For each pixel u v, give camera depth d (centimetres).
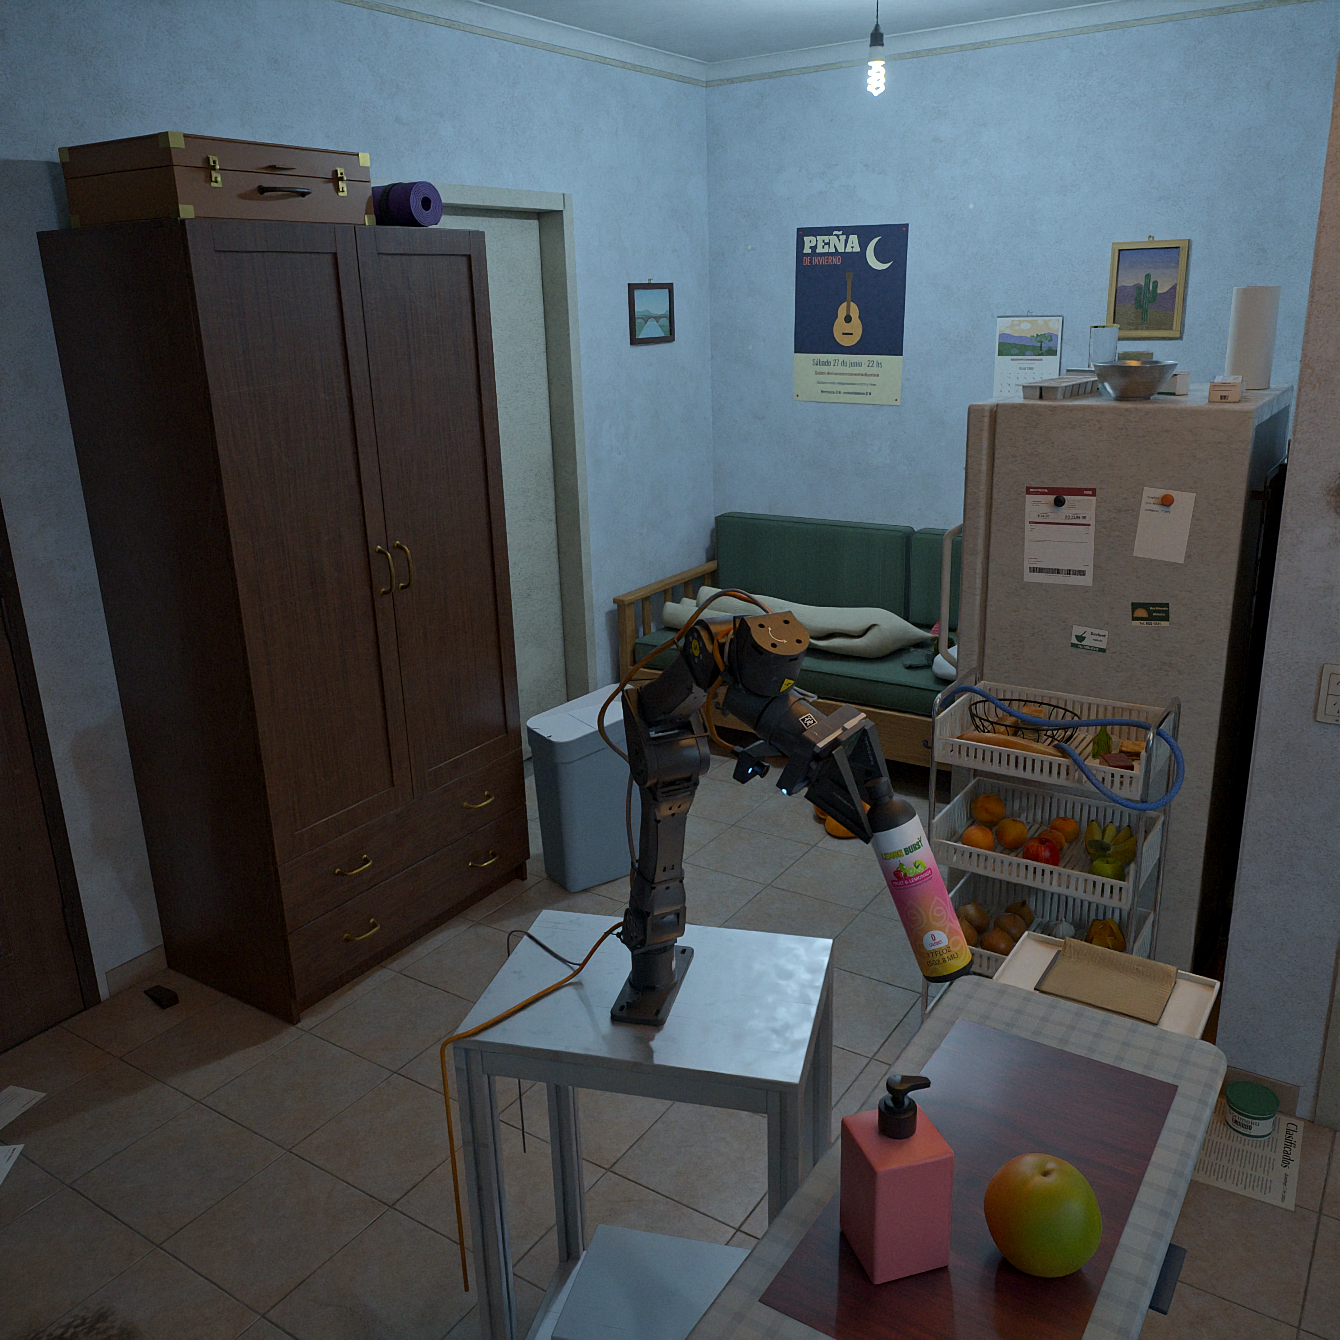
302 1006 300.3
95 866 301.1
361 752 299.4
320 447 275.3
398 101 348.2
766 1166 242.6
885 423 473.8
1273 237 383.4
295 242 260.8
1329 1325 201.8
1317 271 209.8
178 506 264.5
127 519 276.9
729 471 519.8
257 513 263.3
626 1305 179.5
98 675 294.5
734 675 121.1
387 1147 251.5
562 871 357.3
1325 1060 245.0
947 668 400.0
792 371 490.3
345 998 306.0
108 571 287.3
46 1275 220.7
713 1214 230.4
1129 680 253.4
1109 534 247.6
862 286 463.7
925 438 466.3
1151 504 241.3
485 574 329.0
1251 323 259.1
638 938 157.2
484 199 382.2
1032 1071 134.5
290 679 277.4
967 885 278.5
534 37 391.2
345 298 274.3
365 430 284.8
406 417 296.3
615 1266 186.7
